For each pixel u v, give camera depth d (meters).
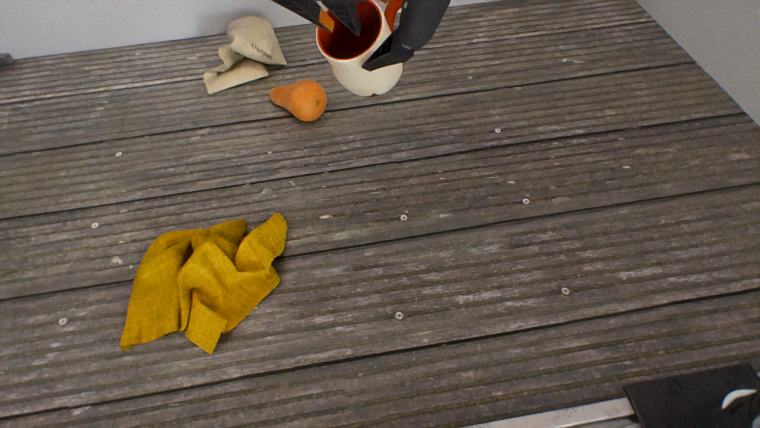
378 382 0.501
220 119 0.781
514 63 0.844
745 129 0.716
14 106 0.825
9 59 0.902
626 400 0.442
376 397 0.492
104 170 0.717
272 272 0.566
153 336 0.542
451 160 0.701
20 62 0.910
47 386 0.513
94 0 0.851
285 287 0.578
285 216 0.647
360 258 0.600
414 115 0.767
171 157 0.729
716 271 0.568
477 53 0.868
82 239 0.637
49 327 0.557
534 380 0.496
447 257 0.595
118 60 0.901
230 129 0.764
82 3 0.852
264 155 0.723
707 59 0.799
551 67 0.832
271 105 0.798
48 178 0.711
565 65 0.834
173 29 0.919
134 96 0.829
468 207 0.644
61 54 0.922
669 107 0.754
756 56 0.706
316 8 0.447
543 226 0.619
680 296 0.549
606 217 0.624
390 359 0.517
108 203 0.675
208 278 0.545
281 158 0.718
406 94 0.802
